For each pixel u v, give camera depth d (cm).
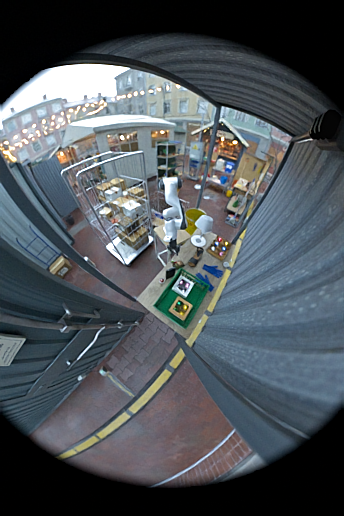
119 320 95.3
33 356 23.1
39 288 20.7
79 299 37.1
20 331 17.4
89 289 180.2
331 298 9.3
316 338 9.1
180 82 22.3
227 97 35.9
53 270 168.1
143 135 263.2
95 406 76.2
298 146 35.4
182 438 53.1
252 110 41.6
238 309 50.4
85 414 61.6
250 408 8.0
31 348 21.1
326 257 13.7
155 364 126.6
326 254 13.8
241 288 62.1
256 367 17.6
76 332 47.9
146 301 95.2
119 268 205.3
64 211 286.4
